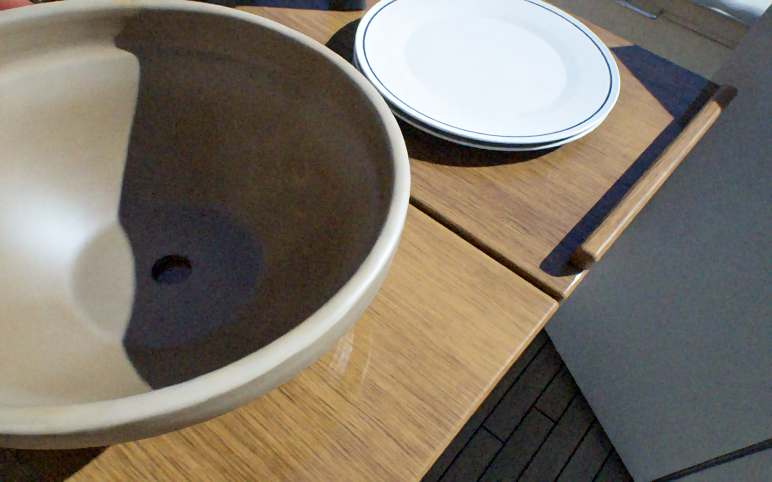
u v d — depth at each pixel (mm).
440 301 396
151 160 401
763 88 642
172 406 213
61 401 252
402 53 533
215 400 223
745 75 658
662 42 1364
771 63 628
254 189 403
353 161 346
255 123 390
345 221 341
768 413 734
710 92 583
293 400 344
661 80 586
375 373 360
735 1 1229
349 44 560
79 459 314
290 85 370
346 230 336
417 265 412
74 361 312
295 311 319
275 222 394
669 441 919
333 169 361
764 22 627
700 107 566
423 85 510
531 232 443
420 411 349
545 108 509
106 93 376
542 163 492
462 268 415
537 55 558
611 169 497
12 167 355
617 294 952
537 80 534
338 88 346
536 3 598
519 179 477
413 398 353
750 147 672
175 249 388
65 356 314
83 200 385
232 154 402
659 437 939
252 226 402
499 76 531
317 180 373
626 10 1370
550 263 427
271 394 345
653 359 908
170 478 313
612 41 619
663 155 484
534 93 521
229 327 352
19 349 303
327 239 351
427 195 454
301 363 246
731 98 547
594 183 484
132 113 387
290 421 337
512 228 443
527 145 478
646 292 887
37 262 356
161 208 406
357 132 346
